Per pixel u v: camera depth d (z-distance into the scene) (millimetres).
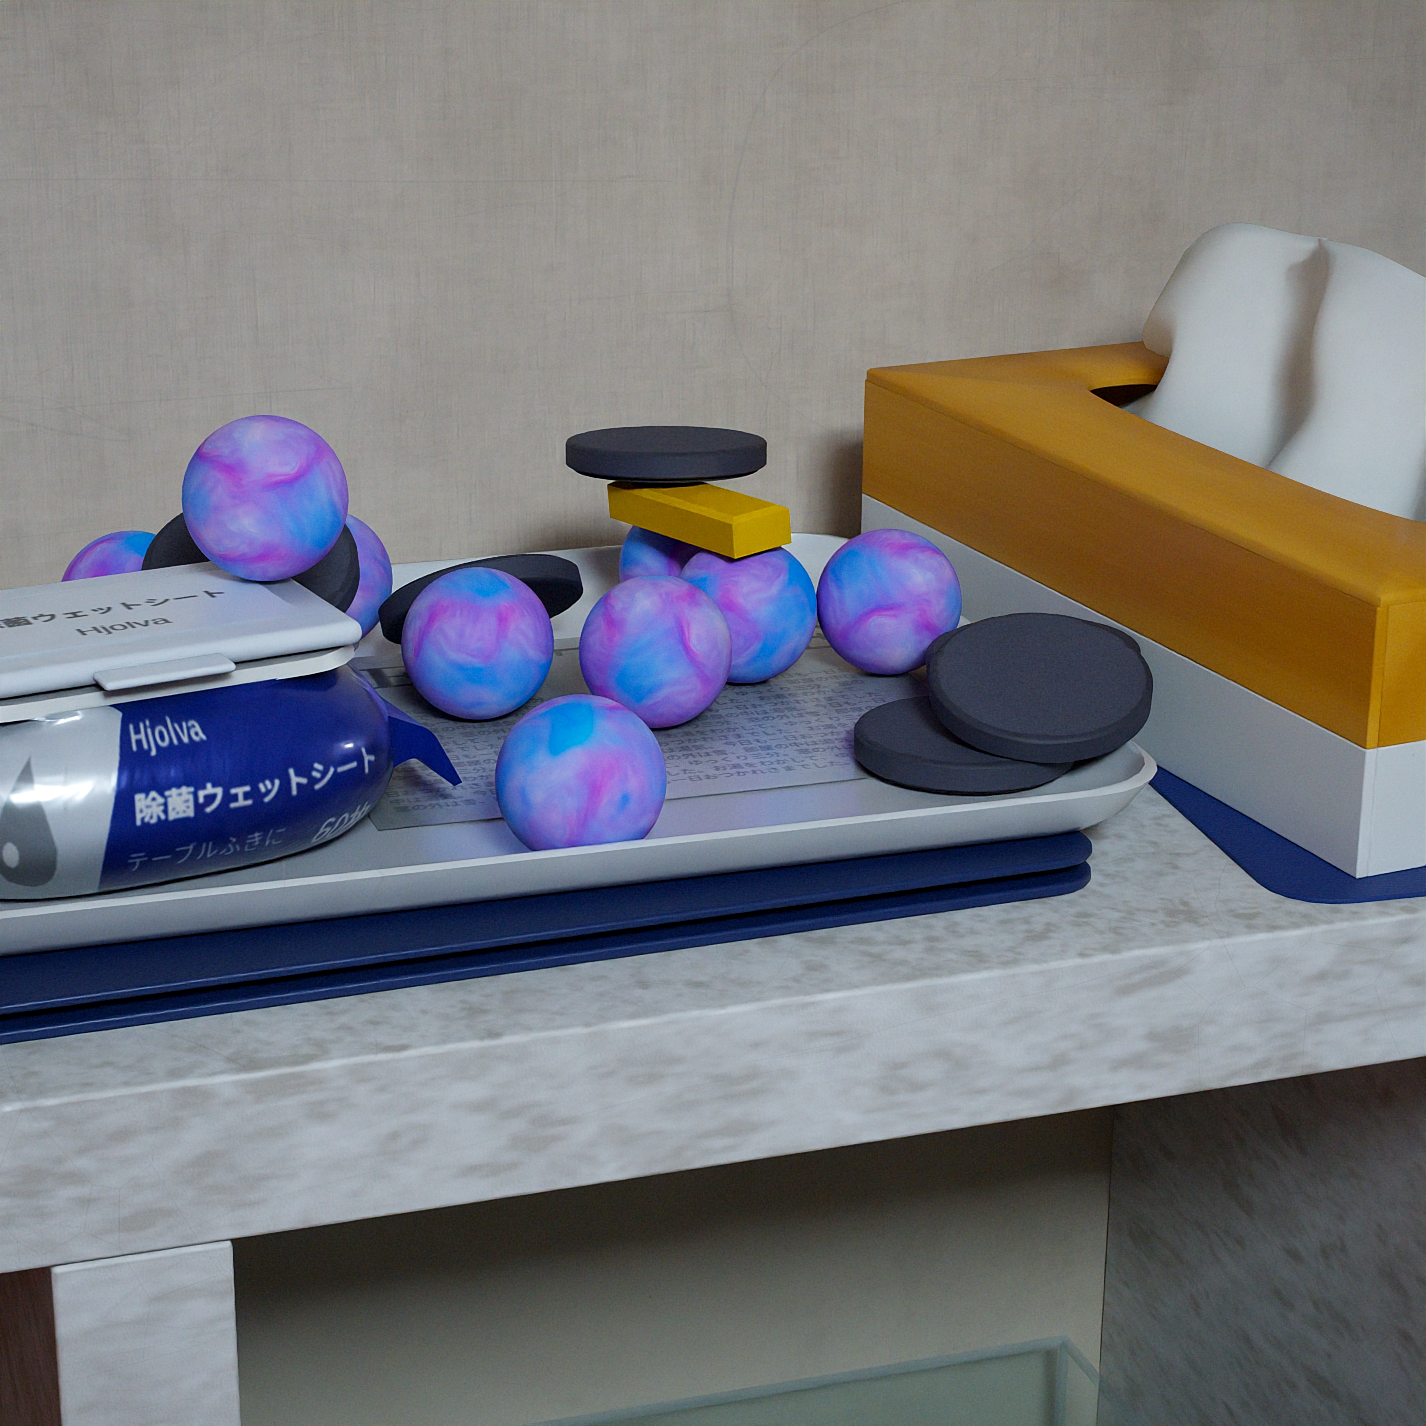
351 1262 971
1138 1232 1037
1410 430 795
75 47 849
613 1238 999
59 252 864
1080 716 725
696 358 934
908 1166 1027
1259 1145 952
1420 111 988
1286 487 769
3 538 882
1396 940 694
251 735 663
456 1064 627
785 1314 1029
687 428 838
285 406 897
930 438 857
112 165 861
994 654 744
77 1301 617
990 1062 668
